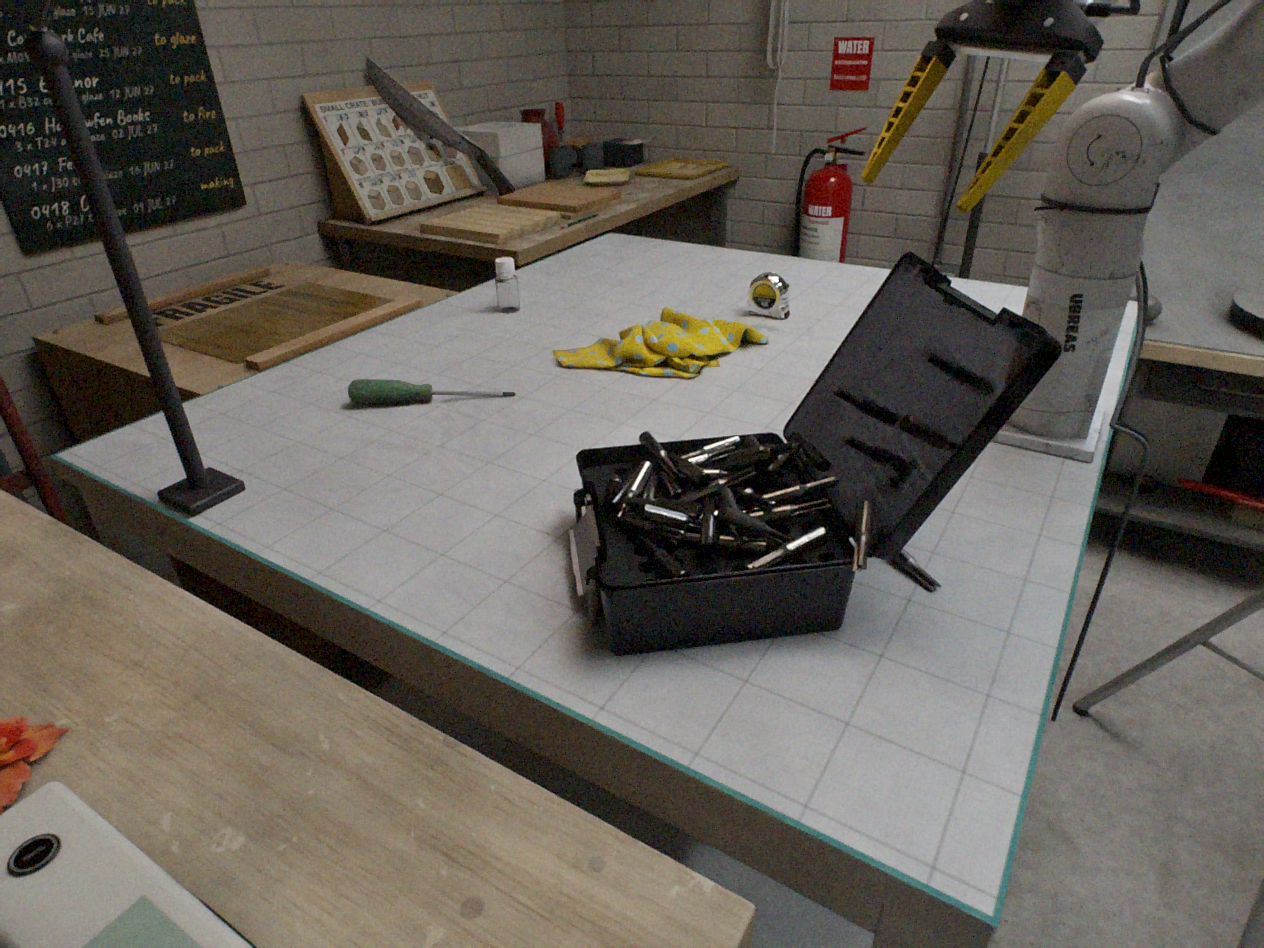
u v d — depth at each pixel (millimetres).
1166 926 1213
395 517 764
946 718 531
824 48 2352
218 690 470
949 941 450
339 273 1910
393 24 2166
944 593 643
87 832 355
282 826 389
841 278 1389
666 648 591
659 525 611
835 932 988
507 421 937
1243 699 1598
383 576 684
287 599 737
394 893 358
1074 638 1763
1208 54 681
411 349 1149
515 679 573
